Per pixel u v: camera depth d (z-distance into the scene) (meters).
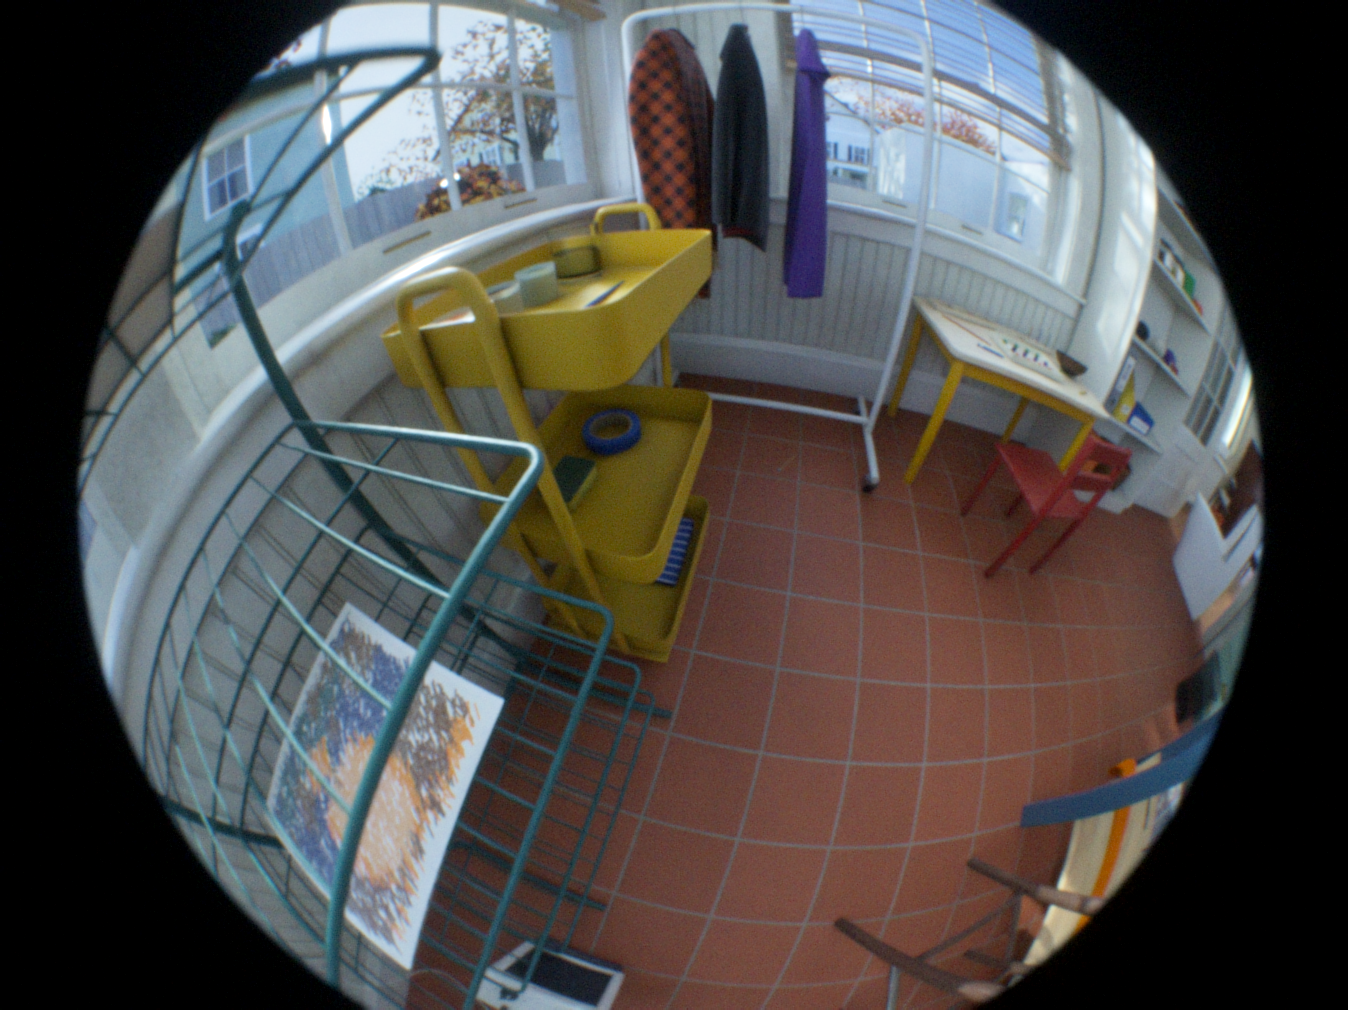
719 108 0.414
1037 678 0.590
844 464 1.176
